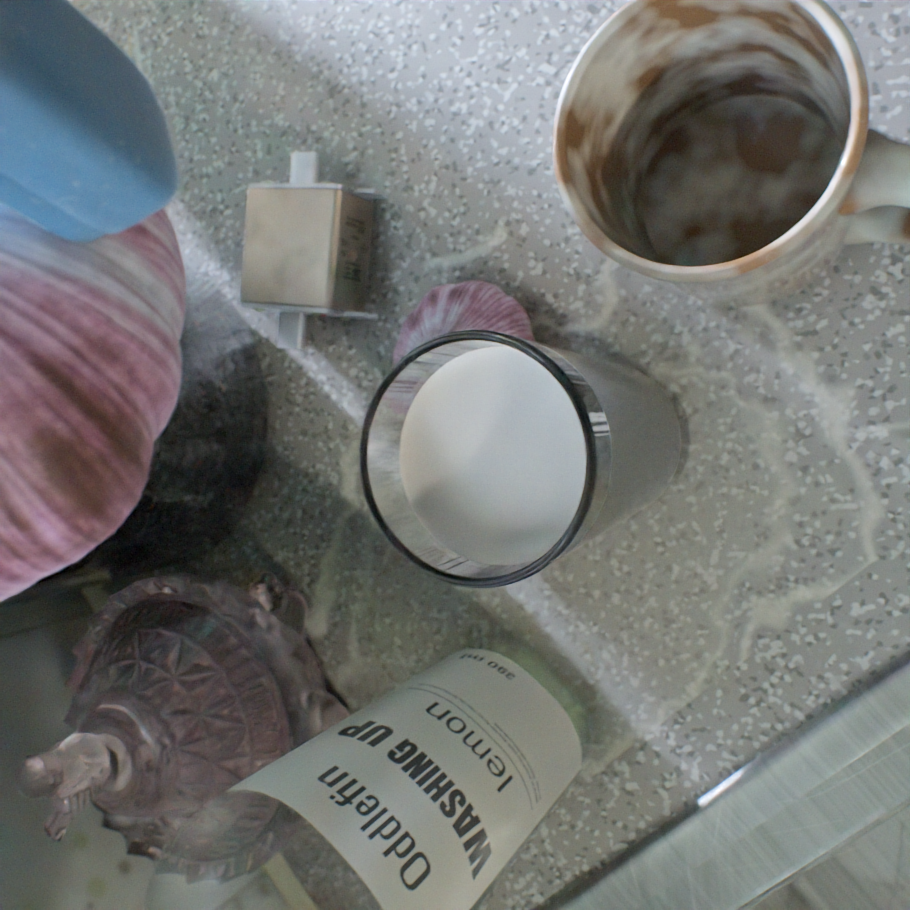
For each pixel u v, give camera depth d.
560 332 0.351
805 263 0.262
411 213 0.376
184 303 0.105
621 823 0.349
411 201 0.375
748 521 0.325
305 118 0.395
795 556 0.319
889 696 0.304
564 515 0.228
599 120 0.270
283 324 0.383
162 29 0.426
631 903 0.345
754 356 0.322
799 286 0.301
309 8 0.392
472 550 0.238
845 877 0.475
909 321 0.301
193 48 0.419
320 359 0.397
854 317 0.308
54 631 0.424
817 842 0.317
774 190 0.310
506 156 0.357
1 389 0.079
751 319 0.321
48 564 0.090
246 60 0.407
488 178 0.361
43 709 0.391
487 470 0.237
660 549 0.338
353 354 0.390
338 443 0.395
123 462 0.090
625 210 0.303
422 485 0.244
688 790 0.337
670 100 0.299
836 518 0.312
